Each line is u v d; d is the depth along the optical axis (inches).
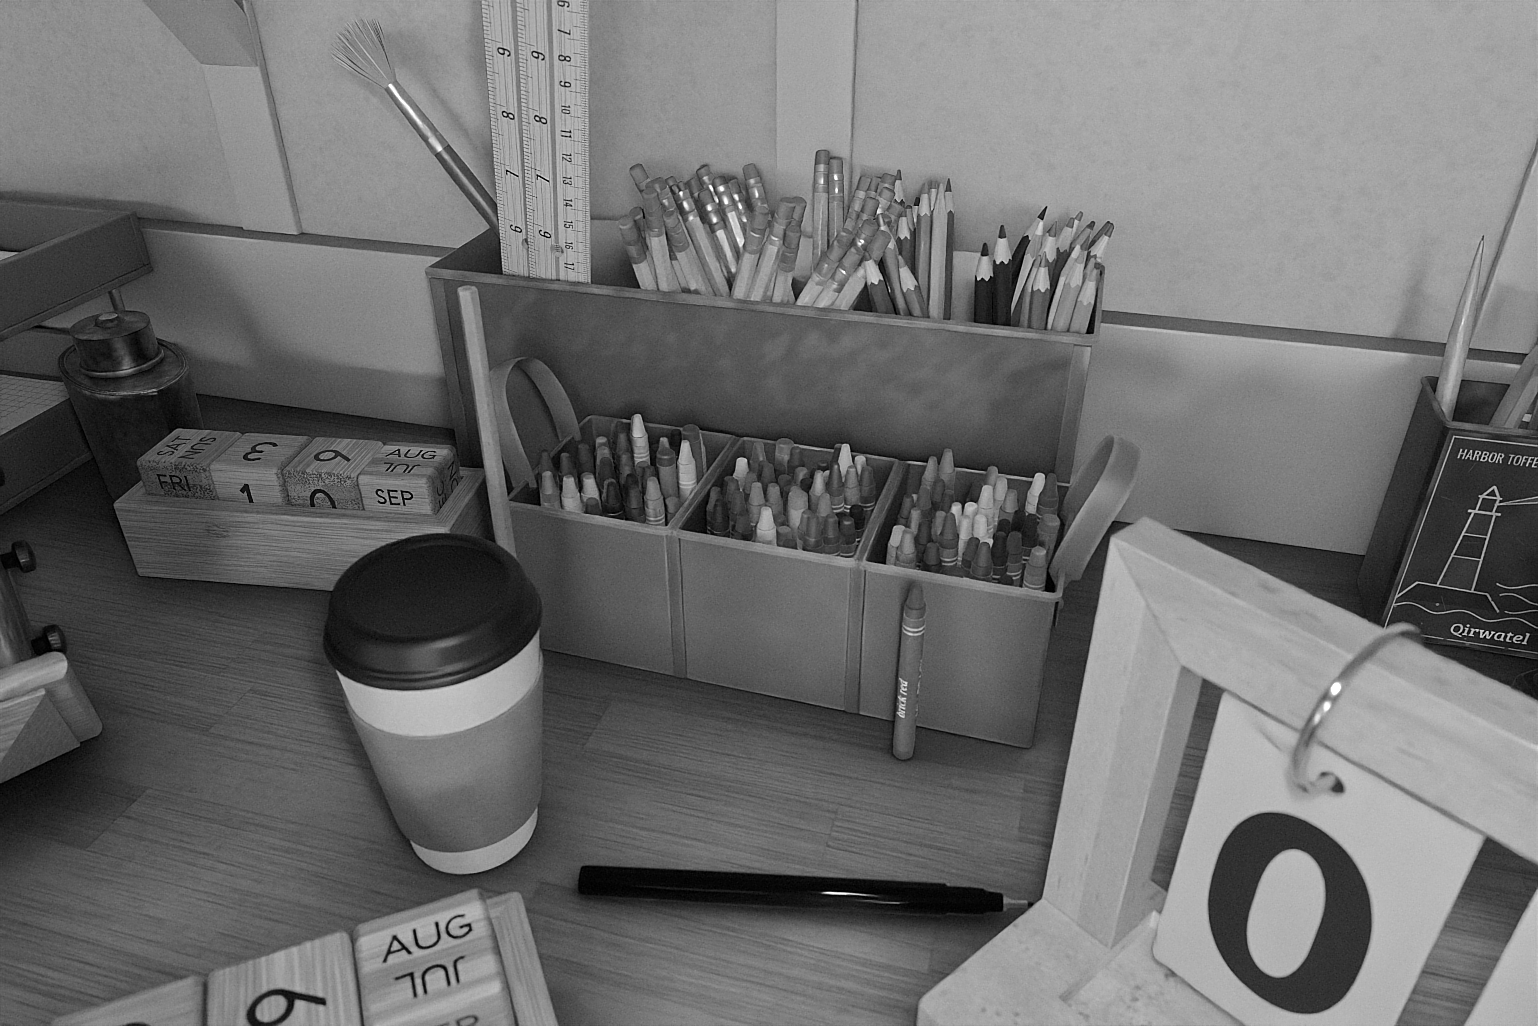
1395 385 19.82
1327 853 10.53
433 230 24.48
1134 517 22.52
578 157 17.85
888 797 16.31
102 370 22.03
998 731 17.10
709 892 14.49
